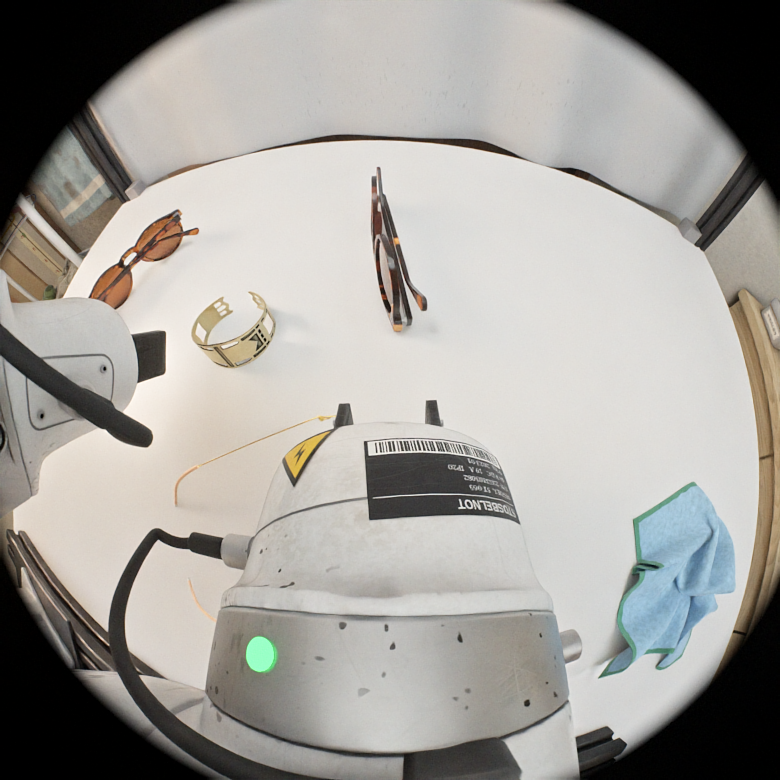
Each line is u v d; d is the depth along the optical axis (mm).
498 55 154
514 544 58
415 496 60
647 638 98
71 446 170
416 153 270
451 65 177
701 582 100
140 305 214
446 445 74
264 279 212
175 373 189
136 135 206
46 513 143
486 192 244
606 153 232
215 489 164
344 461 69
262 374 187
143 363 91
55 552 130
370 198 240
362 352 190
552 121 206
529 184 253
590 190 260
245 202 250
